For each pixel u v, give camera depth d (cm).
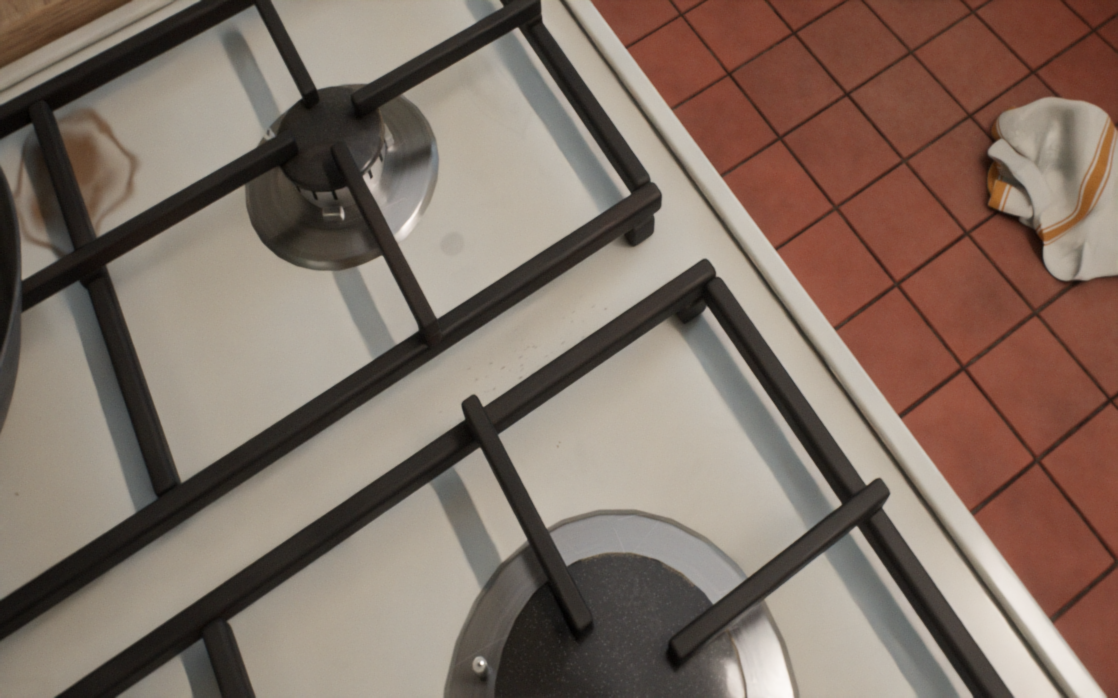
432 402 41.7
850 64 165.1
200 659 37.4
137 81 50.9
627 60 49.0
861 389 40.3
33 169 48.6
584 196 46.0
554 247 42.0
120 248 42.1
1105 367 137.8
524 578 37.7
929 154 155.9
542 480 39.8
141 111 50.0
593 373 41.9
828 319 143.6
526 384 39.1
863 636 36.4
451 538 38.9
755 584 33.7
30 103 47.5
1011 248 147.3
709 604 34.7
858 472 39.2
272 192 46.7
